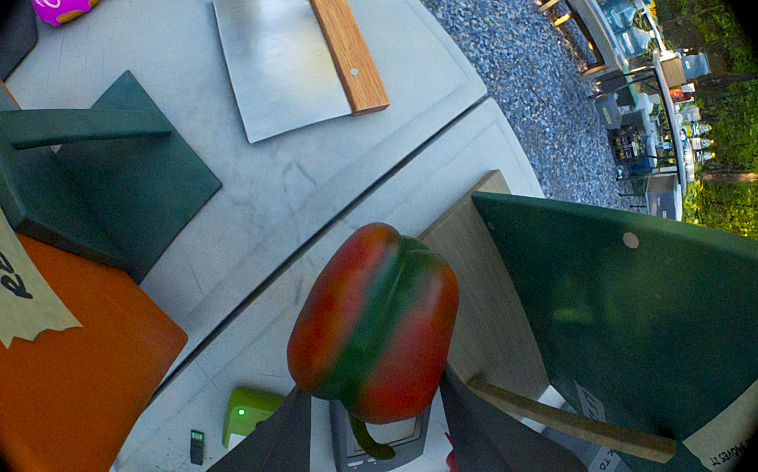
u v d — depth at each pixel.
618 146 1.675
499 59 1.143
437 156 0.205
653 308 0.067
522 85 1.226
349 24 0.154
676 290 0.052
